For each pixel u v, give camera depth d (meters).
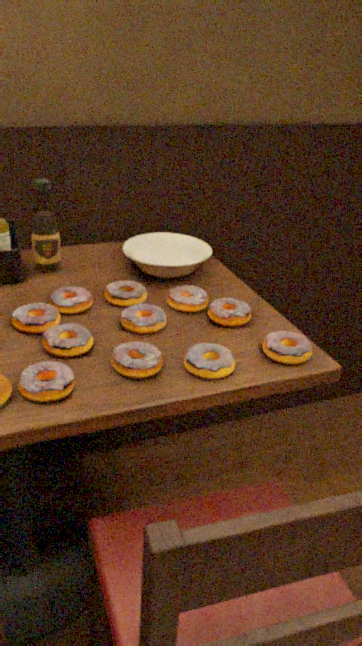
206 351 0.989
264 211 1.689
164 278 1.317
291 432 2.030
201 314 1.166
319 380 1.009
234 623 0.860
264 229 1.720
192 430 2.009
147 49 1.359
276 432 2.025
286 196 1.693
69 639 1.310
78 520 1.607
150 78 1.395
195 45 1.398
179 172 1.526
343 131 1.660
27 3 1.220
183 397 0.907
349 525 0.606
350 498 0.600
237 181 1.606
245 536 0.558
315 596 0.909
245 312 1.124
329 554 0.621
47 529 1.561
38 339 1.040
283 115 1.580
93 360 0.987
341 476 1.844
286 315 1.923
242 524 0.561
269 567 0.597
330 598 0.907
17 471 1.258
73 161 1.404
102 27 1.299
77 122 1.379
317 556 0.616
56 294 1.142
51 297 1.136
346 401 2.219
